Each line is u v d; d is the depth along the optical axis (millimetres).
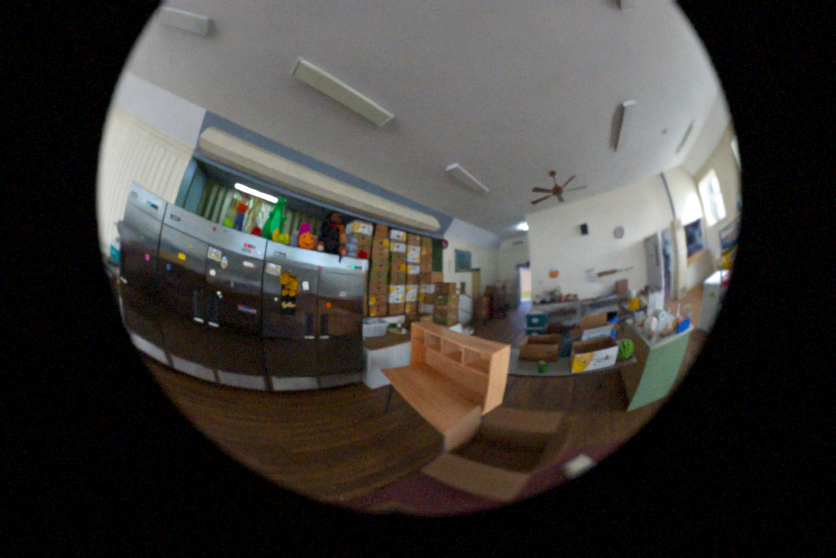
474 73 1507
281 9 724
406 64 1463
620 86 1054
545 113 1815
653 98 855
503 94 1690
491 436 365
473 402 855
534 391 1273
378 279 3610
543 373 1031
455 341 1265
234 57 944
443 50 1312
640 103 1067
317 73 1398
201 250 956
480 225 6629
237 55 943
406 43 1259
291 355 1304
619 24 451
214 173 2548
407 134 2405
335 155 2847
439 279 4251
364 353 2079
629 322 961
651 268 1855
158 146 781
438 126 2245
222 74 1049
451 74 1546
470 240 7061
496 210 5076
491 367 879
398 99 1865
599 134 1874
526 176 3247
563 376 863
